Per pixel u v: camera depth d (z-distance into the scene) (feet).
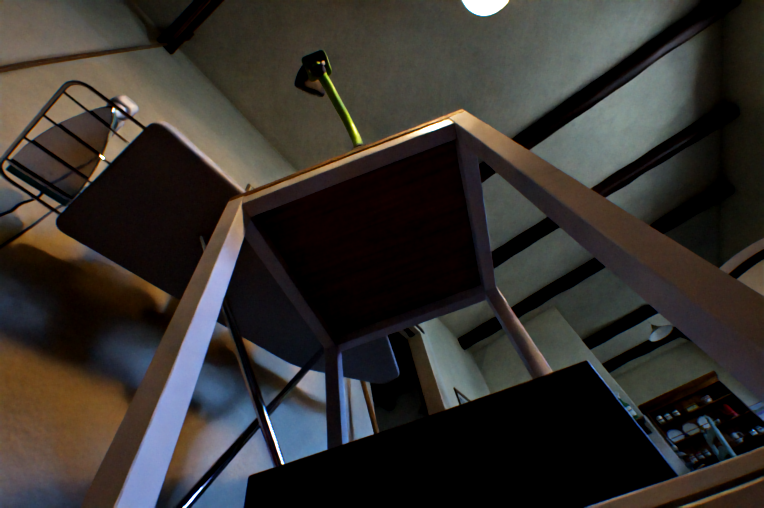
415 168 2.204
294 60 7.203
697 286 0.723
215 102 6.776
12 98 2.958
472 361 13.884
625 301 14.689
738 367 0.650
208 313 1.329
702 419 15.622
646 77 8.841
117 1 5.695
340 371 2.755
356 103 7.946
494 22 7.457
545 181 1.207
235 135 6.682
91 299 2.554
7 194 2.474
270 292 3.060
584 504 0.692
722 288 0.703
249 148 6.910
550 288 12.876
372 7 6.901
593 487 0.708
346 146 8.503
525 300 13.216
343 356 3.781
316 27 6.929
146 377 1.056
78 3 4.673
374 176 2.185
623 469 0.716
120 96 2.222
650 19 8.008
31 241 2.431
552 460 0.767
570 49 8.082
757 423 14.511
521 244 10.952
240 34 6.767
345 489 0.855
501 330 14.233
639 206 11.515
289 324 3.339
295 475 0.921
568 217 1.083
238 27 6.694
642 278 0.834
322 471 0.908
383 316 2.971
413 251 2.605
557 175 1.212
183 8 6.374
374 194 2.261
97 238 2.469
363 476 0.866
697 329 0.718
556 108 8.872
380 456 0.892
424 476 0.823
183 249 2.650
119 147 3.743
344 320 2.913
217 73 7.084
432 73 7.854
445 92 8.159
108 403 2.258
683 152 10.505
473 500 0.756
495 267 11.364
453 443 0.862
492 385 13.361
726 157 10.758
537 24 7.634
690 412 15.555
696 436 15.122
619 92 8.951
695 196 11.724
